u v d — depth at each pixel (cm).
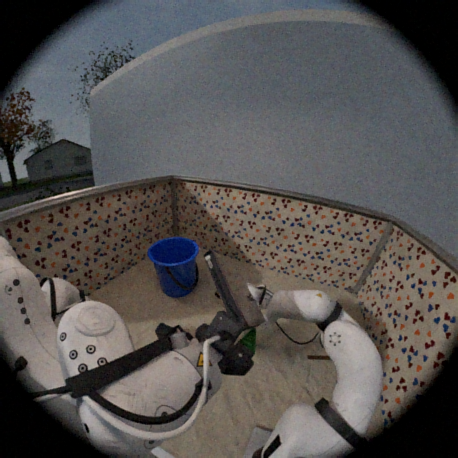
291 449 10.0
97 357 8.0
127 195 83.8
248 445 22.7
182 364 11.8
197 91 90.5
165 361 11.6
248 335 24.3
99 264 74.0
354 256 79.7
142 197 94.8
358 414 10.7
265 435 25.2
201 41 73.2
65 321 9.0
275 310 39.2
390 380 28.6
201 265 108.6
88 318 10.2
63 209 51.5
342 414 12.1
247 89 78.3
